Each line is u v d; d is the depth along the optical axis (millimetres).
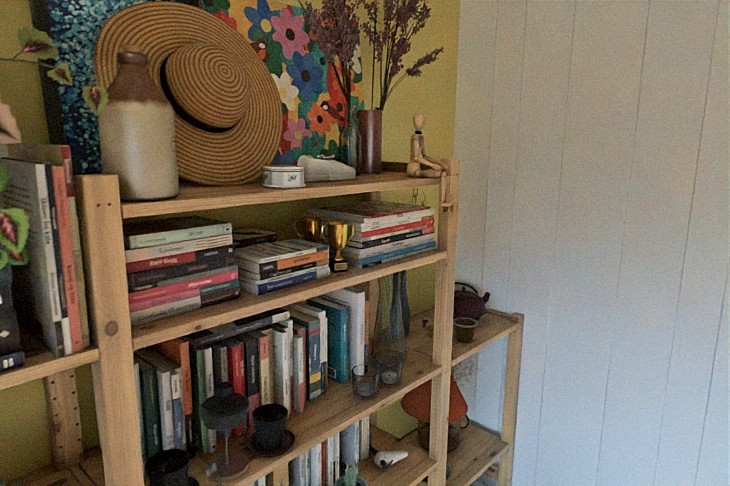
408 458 1440
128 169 711
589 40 1478
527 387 1768
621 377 1548
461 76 1774
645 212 1440
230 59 937
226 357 1009
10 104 841
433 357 1389
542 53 1574
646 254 1454
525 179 1668
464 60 1758
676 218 1391
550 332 1683
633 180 1450
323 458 1250
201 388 960
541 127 1608
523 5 1594
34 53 603
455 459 1695
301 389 1125
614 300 1531
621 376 1548
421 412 1509
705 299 1371
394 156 1594
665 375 1464
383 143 1546
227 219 1179
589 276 1571
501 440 1804
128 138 703
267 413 1021
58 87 858
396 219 1193
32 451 940
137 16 922
